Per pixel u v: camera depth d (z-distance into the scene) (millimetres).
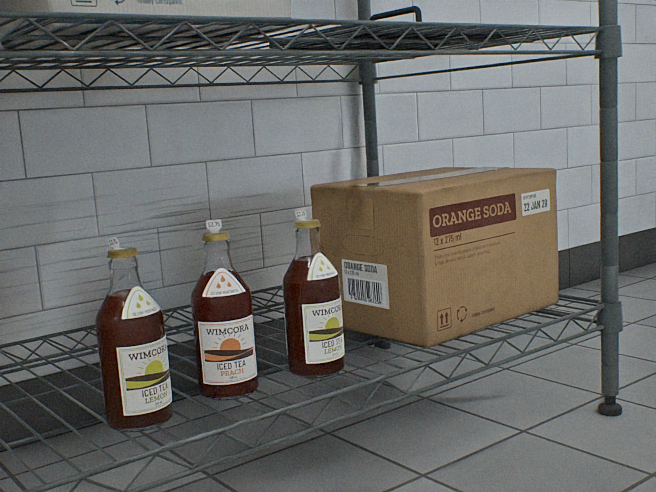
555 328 1659
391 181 1091
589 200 2036
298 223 897
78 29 771
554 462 1042
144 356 769
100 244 1258
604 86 1110
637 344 1517
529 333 1635
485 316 1060
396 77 1451
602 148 1127
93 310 1261
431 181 1061
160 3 795
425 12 1633
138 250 1298
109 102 1246
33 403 1215
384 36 1009
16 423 1202
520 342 1577
